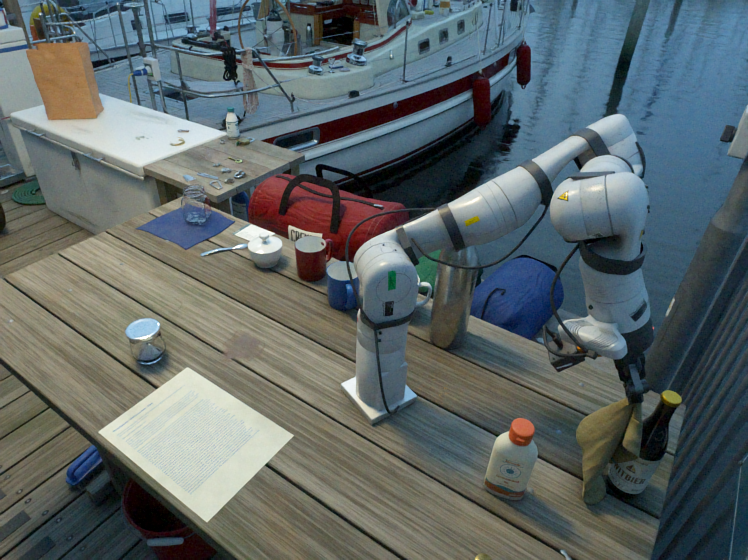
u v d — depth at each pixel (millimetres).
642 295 636
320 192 1887
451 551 791
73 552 1498
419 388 1061
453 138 7302
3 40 3079
